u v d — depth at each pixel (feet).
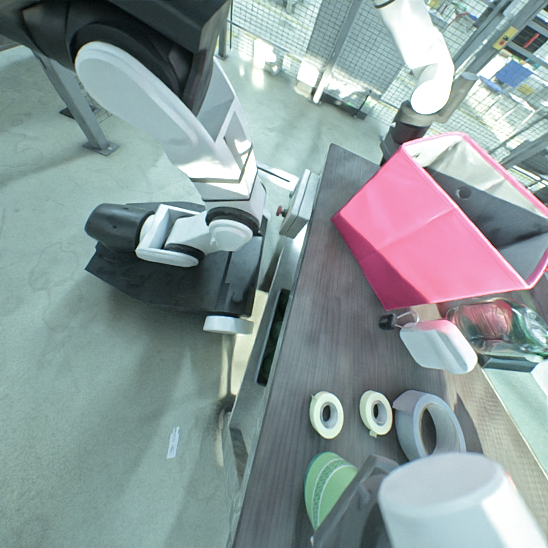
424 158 1.727
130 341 2.634
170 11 0.634
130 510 2.021
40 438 2.069
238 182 1.283
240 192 1.439
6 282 2.555
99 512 1.964
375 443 1.190
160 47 0.789
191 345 2.803
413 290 1.378
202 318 2.996
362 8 5.331
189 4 0.677
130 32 0.730
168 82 0.839
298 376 1.238
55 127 3.770
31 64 4.303
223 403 2.611
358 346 1.434
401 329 1.544
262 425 1.103
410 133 1.652
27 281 2.619
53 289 2.657
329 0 5.377
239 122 1.325
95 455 2.119
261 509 0.939
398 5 1.193
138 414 2.347
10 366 2.238
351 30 5.715
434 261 1.209
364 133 7.144
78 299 2.683
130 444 2.223
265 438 1.059
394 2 1.191
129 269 2.554
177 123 0.884
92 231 2.197
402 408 1.246
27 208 3.011
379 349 1.468
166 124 0.891
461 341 1.237
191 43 0.699
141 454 2.212
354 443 1.160
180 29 0.669
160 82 0.799
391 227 1.398
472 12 10.839
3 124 3.509
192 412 2.487
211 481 2.267
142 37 0.753
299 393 1.197
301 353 1.304
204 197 1.527
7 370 2.218
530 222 1.443
